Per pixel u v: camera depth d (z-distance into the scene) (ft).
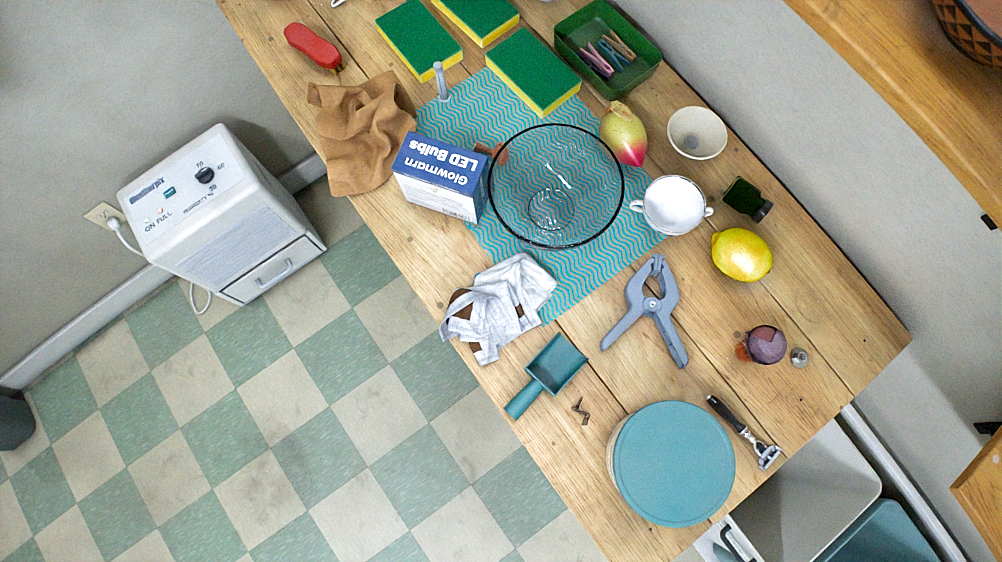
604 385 2.555
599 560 5.003
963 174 1.228
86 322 5.383
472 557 5.021
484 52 3.063
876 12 1.324
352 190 2.795
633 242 2.741
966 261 2.124
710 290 2.673
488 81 3.006
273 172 5.592
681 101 2.967
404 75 3.025
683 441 2.135
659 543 2.358
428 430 5.343
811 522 3.711
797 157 2.693
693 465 2.109
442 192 2.507
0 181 3.475
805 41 2.212
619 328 2.510
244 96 4.497
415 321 5.642
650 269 2.607
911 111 1.261
